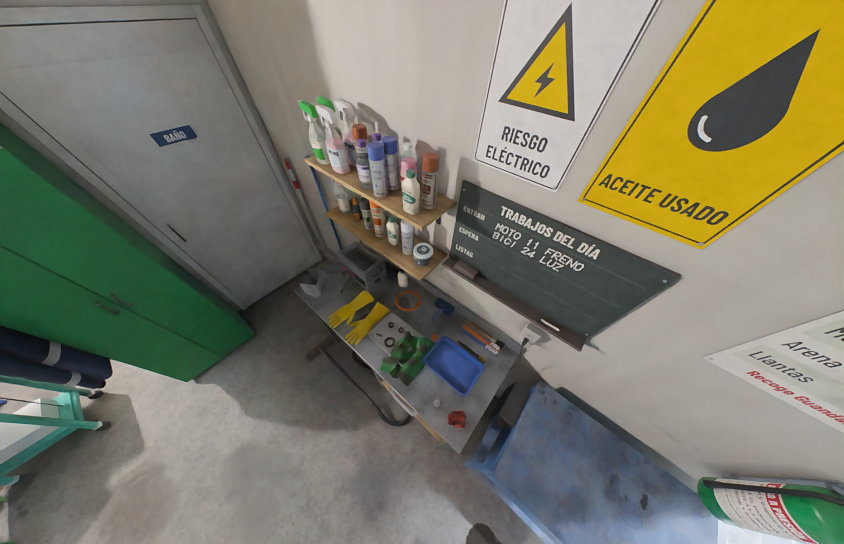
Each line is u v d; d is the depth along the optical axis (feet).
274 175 6.336
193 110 4.590
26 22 3.063
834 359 1.679
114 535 4.642
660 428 3.182
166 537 4.647
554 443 3.422
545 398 3.793
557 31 1.593
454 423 3.502
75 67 3.470
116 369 6.560
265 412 6.024
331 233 7.131
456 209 3.193
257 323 7.553
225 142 5.206
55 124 3.587
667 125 1.527
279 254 7.720
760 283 1.696
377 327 4.423
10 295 3.341
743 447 2.557
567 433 3.503
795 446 2.206
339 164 3.311
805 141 1.250
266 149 5.869
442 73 2.248
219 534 4.693
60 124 3.616
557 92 1.782
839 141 1.191
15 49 3.101
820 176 1.288
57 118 3.572
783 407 2.076
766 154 1.352
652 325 2.398
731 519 2.627
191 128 4.696
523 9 1.635
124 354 4.785
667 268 2.013
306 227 7.958
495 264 3.286
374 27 2.409
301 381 6.511
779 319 1.746
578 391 3.872
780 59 1.163
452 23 1.957
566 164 2.028
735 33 1.197
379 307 4.726
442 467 5.448
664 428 3.135
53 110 3.515
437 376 3.991
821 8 1.037
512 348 4.273
